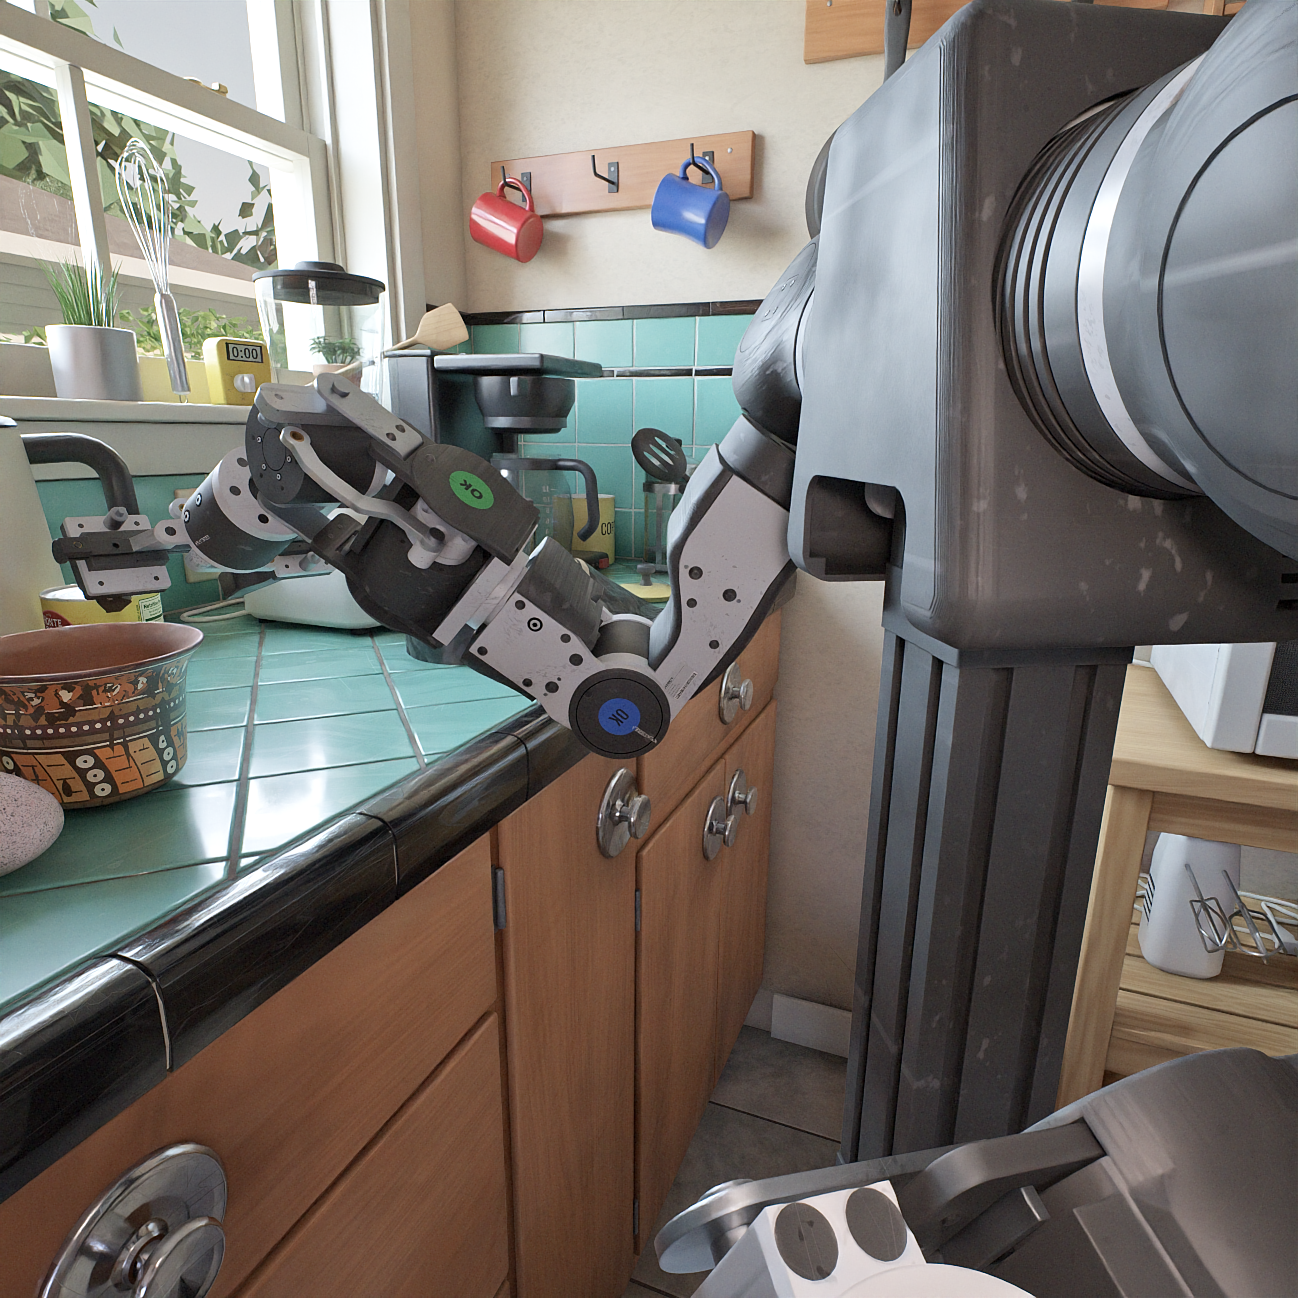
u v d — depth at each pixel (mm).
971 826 287
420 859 500
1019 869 294
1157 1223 121
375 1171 524
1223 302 139
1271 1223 119
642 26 1289
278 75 1250
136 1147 362
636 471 1457
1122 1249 119
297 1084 451
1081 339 181
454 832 530
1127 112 179
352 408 419
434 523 442
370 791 525
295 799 512
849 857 1489
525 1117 712
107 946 367
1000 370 209
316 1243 479
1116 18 208
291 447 404
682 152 1293
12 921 383
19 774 466
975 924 306
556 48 1345
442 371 1194
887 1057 336
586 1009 811
